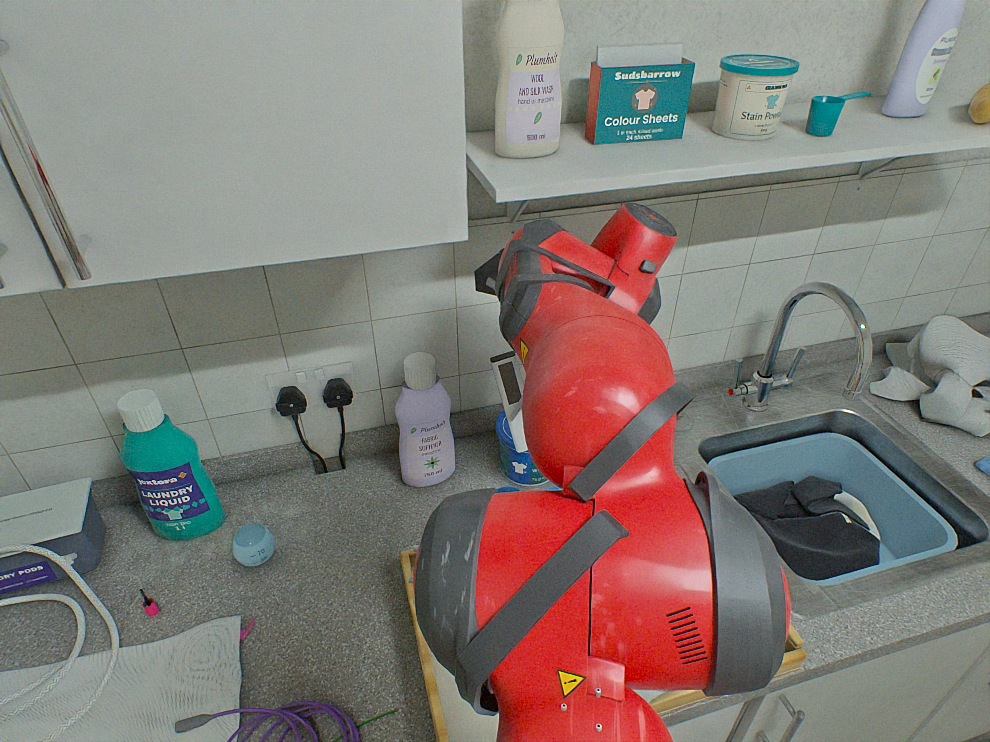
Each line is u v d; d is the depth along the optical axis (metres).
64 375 0.966
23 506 0.984
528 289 0.519
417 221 0.661
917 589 0.991
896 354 1.462
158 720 0.828
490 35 0.868
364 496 1.140
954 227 1.346
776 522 1.293
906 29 1.049
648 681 0.335
